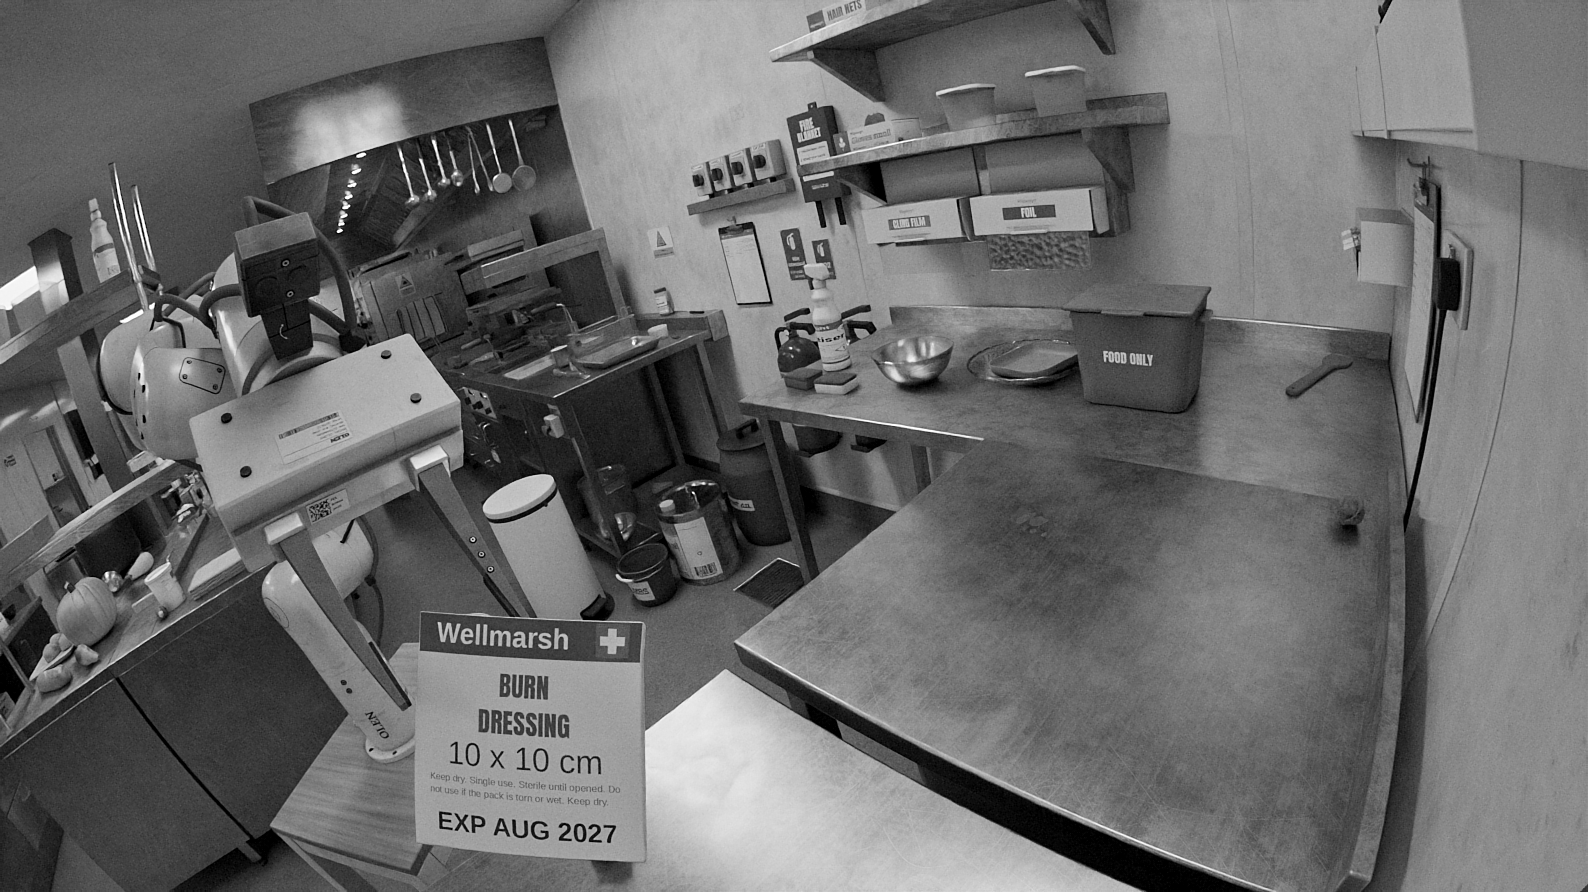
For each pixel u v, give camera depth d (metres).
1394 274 0.728
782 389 1.631
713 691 0.702
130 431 0.386
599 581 2.671
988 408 1.238
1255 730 0.443
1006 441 1.090
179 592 1.222
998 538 0.814
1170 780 0.432
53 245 1.352
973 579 0.749
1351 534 0.613
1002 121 1.436
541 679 0.229
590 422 2.923
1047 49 1.275
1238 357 1.203
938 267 1.821
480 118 2.571
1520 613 0.212
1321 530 0.639
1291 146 1.001
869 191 1.665
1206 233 1.235
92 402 1.672
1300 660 0.488
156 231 2.365
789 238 2.188
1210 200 1.192
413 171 4.261
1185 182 1.214
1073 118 1.072
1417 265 0.647
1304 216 1.051
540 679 0.229
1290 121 0.976
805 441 2.372
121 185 1.549
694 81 2.133
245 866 1.281
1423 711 0.355
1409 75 0.232
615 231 2.997
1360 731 0.392
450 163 3.903
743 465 2.493
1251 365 1.151
